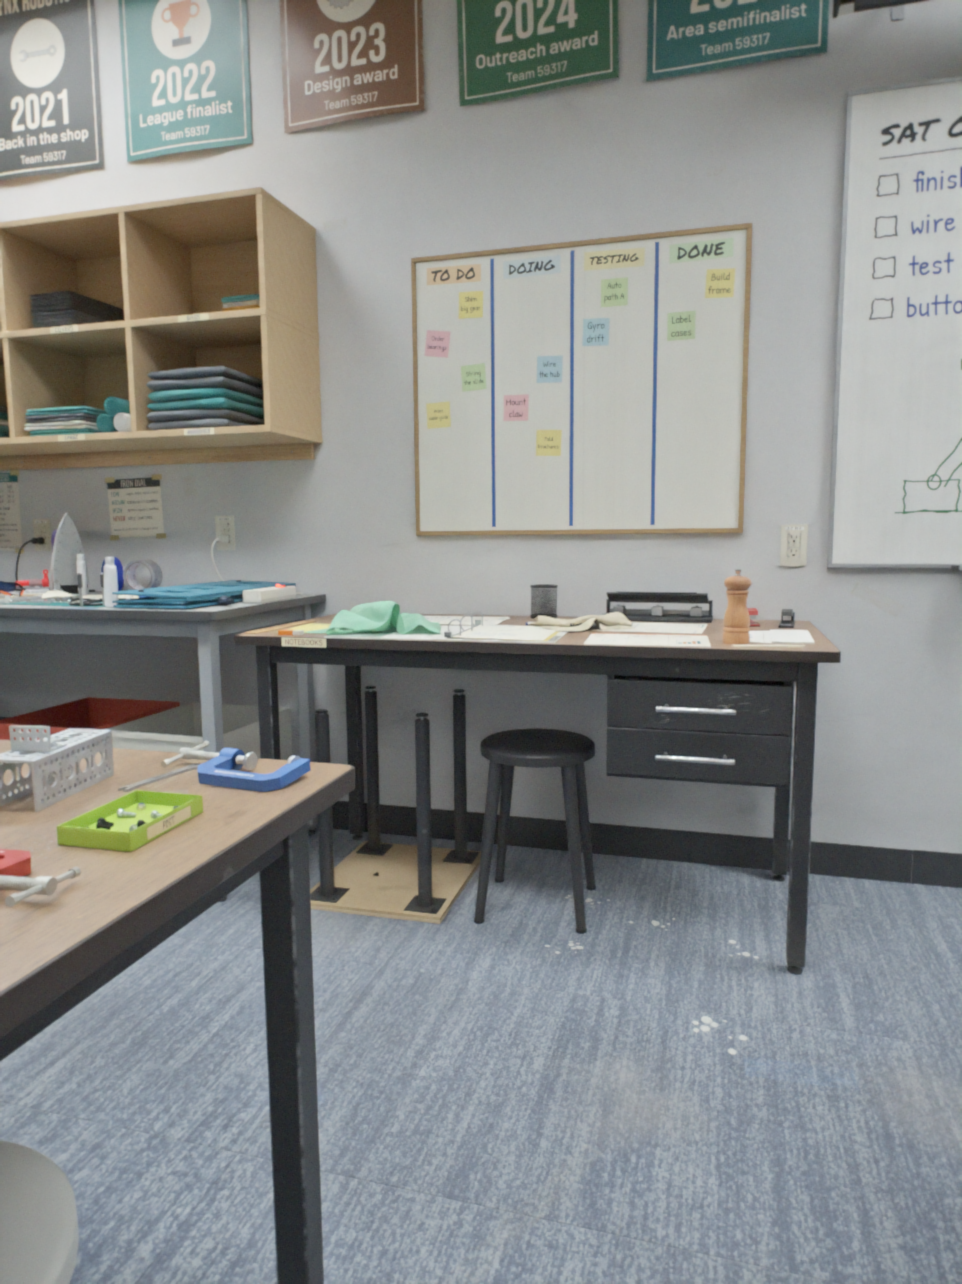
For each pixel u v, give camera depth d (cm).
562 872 246.3
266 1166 132.3
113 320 268.6
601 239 236.3
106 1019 173.1
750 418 233.1
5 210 290.1
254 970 192.1
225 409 243.9
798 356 227.9
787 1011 173.9
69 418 255.8
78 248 271.5
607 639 196.6
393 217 253.5
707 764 187.1
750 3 219.5
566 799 208.1
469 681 265.0
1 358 287.1
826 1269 112.9
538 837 264.9
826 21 215.4
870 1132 138.6
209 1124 141.9
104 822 70.8
